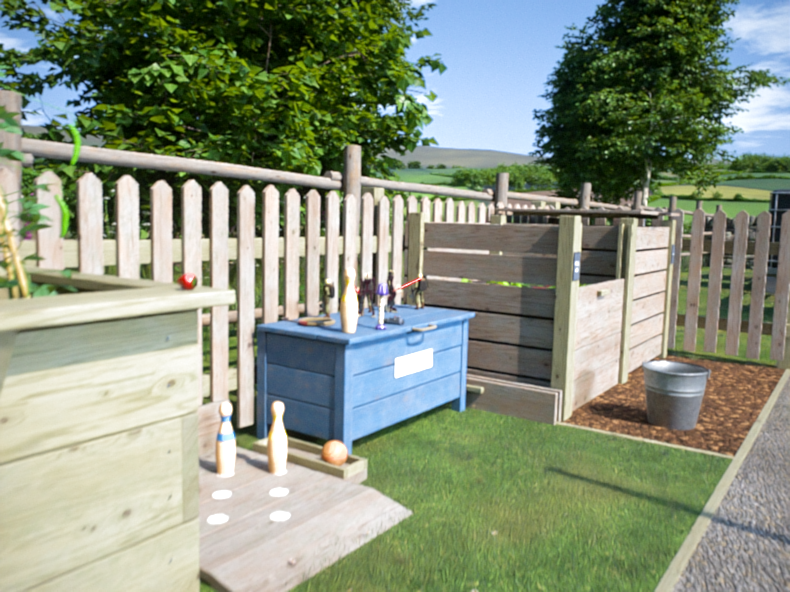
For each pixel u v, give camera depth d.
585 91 17.229
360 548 1.752
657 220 4.385
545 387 2.980
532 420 2.906
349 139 6.490
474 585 1.588
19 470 1.088
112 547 1.240
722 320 4.227
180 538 1.367
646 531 1.887
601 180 17.217
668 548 1.791
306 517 1.839
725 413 3.090
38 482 1.116
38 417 1.107
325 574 1.596
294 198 2.674
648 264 3.905
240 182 6.414
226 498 1.948
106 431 1.211
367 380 2.427
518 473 2.289
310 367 2.405
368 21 7.811
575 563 1.701
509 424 2.843
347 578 1.605
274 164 5.556
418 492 2.119
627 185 17.581
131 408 1.249
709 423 2.928
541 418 2.881
